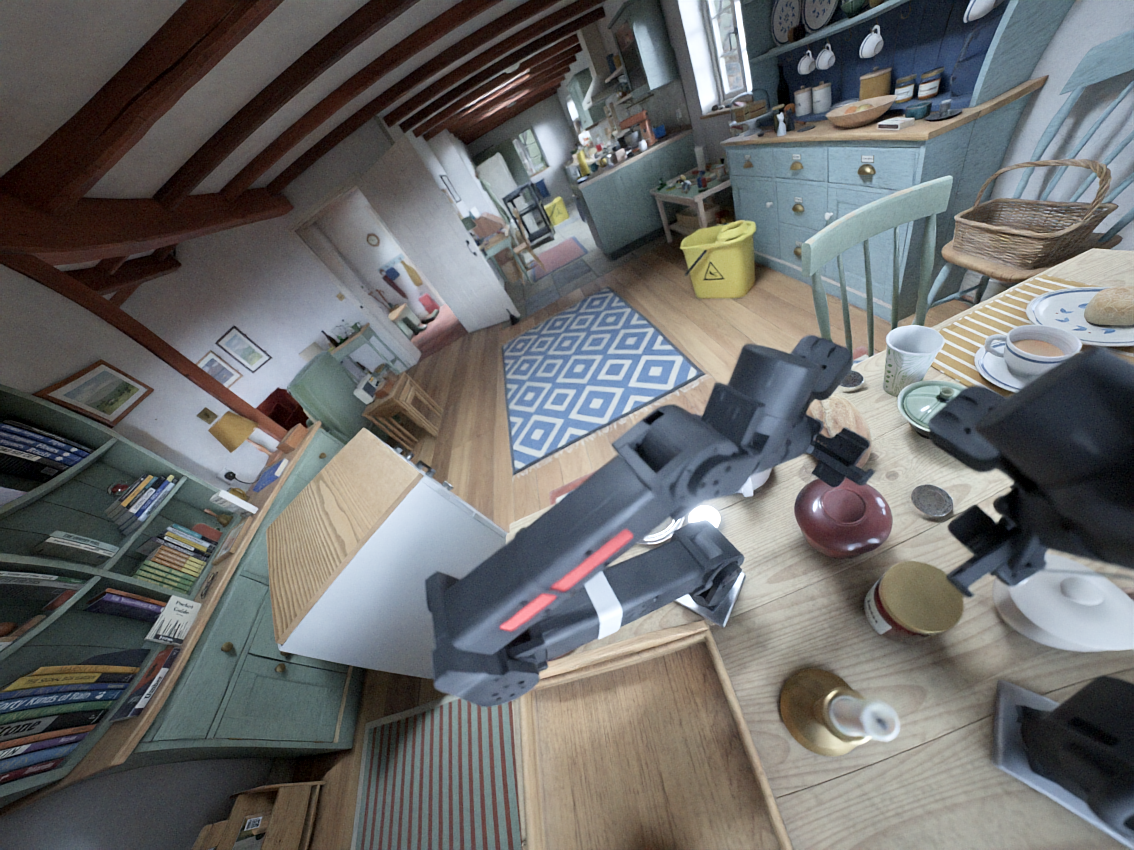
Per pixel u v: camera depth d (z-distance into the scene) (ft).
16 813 2.511
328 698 4.136
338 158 9.178
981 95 2.949
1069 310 1.504
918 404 1.423
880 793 0.855
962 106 3.112
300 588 2.802
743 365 0.788
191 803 3.126
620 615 1.000
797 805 0.923
